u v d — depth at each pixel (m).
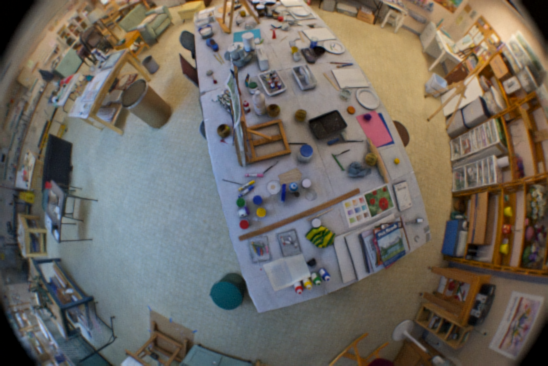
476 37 1.128
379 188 1.228
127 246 1.869
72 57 2.248
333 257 1.155
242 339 1.660
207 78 1.429
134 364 0.890
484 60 1.038
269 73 1.372
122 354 1.471
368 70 2.263
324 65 1.431
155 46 2.524
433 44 2.117
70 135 2.263
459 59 1.623
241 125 0.818
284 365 1.570
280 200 1.230
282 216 1.212
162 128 2.145
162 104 1.931
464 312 0.850
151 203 1.968
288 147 1.267
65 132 2.299
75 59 2.410
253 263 1.159
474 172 1.515
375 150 1.229
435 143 2.046
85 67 2.731
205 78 1.430
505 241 0.840
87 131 2.235
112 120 1.918
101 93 1.485
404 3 1.931
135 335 1.599
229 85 0.769
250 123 1.333
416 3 1.732
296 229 1.195
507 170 1.022
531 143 0.536
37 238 1.628
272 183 1.247
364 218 1.195
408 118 2.114
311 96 1.367
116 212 1.952
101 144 2.157
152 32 2.208
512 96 0.781
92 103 1.398
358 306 1.712
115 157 2.099
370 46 2.377
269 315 1.725
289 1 1.647
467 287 1.197
